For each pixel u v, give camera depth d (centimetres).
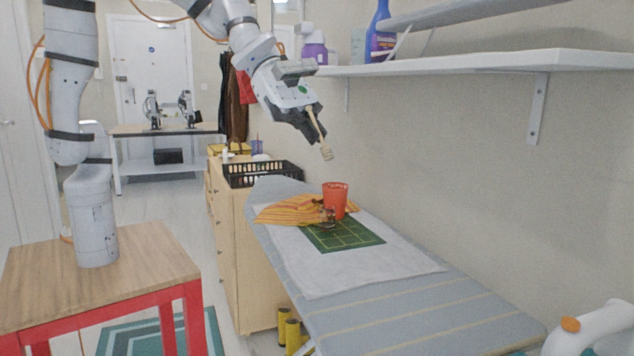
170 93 502.0
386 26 76.4
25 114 238.7
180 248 91.9
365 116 114.4
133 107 489.7
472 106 73.3
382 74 89.9
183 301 82.3
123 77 472.7
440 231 85.6
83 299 69.7
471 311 62.4
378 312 61.9
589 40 51.7
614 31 48.7
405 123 95.0
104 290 72.9
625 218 49.3
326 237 91.1
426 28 76.0
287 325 162.3
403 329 57.6
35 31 430.8
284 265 77.3
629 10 46.8
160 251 90.1
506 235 68.1
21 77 237.1
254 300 175.2
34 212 239.7
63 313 66.5
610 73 49.6
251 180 172.0
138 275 78.7
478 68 51.7
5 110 208.2
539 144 60.4
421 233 92.5
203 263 257.2
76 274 78.7
